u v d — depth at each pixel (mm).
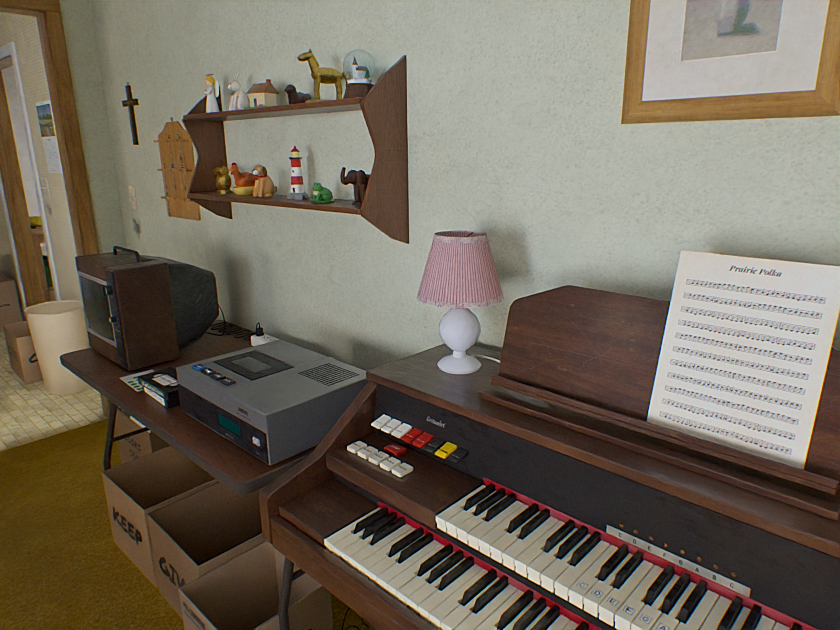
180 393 1543
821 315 836
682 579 846
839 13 883
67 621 1835
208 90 2016
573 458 976
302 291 2050
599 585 852
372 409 1302
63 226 3769
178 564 1749
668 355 976
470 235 1311
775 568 781
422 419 1210
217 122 2165
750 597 806
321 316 2002
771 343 876
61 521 2334
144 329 1860
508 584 950
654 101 1094
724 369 918
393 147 1530
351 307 1878
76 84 2794
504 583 940
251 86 2012
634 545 915
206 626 1484
